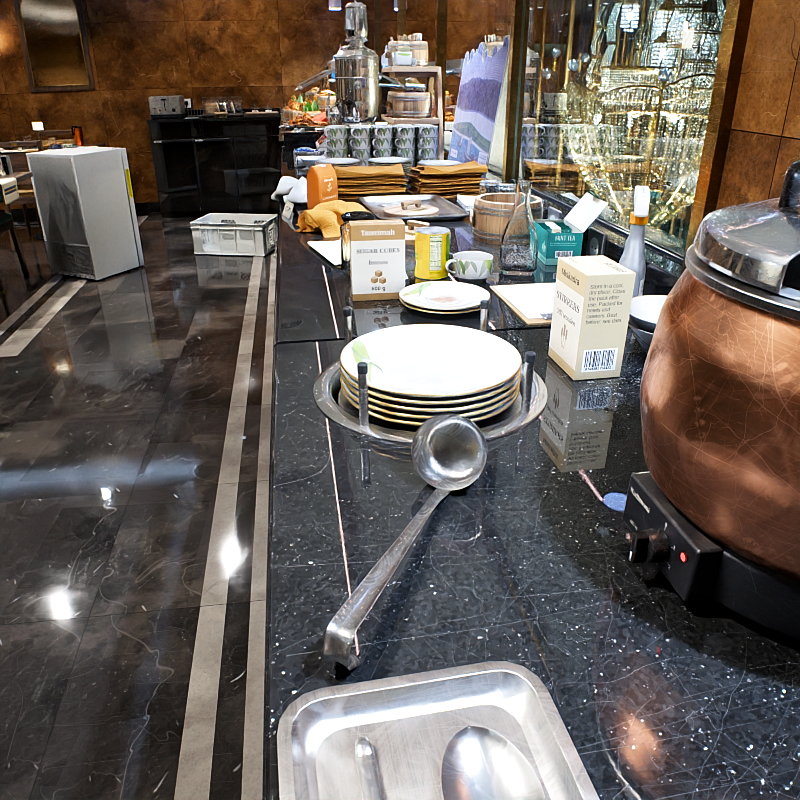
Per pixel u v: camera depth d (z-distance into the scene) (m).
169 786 1.299
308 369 1.006
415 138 2.678
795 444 0.429
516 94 2.248
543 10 3.723
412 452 0.714
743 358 0.451
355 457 0.777
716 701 0.469
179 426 2.663
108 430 2.632
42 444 2.530
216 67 6.375
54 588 1.813
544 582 0.585
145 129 6.519
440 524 0.662
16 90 6.164
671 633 0.529
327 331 1.153
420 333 1.023
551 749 0.424
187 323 3.761
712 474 0.485
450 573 0.597
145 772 1.325
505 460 0.771
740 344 0.455
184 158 6.318
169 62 6.286
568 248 1.535
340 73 3.215
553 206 1.919
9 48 5.995
